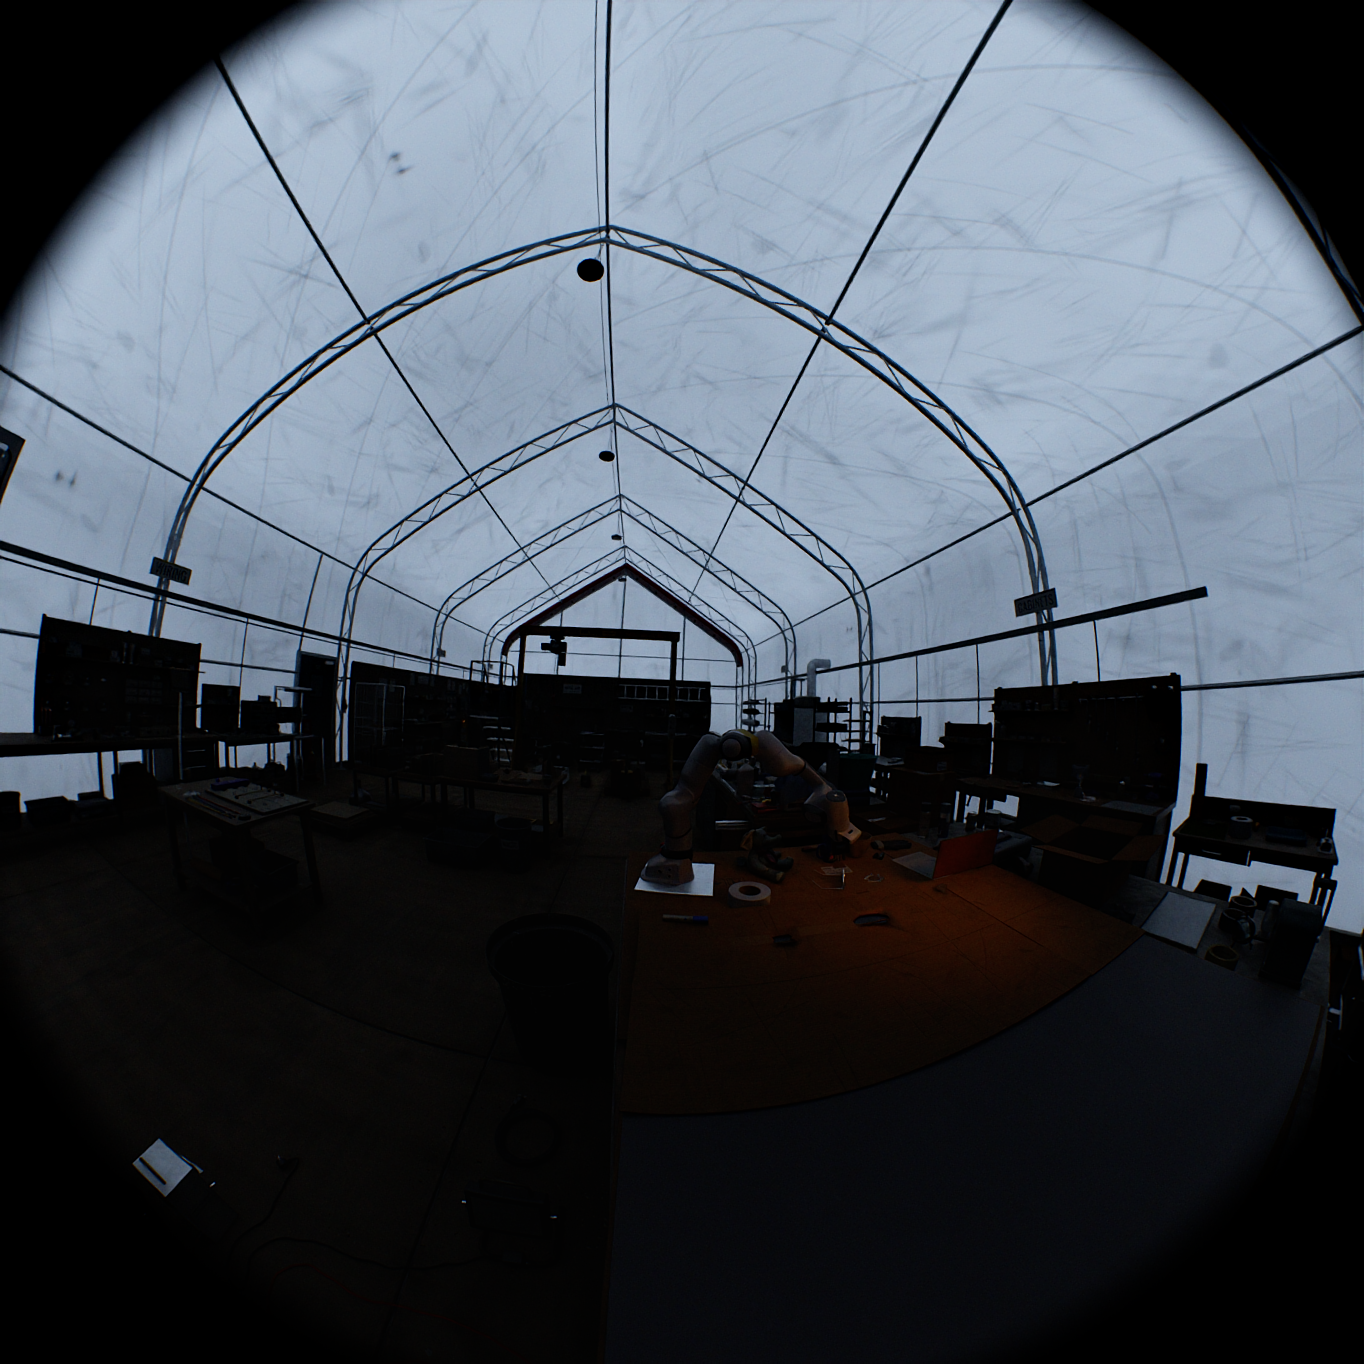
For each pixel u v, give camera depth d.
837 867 1.476
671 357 4.563
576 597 15.180
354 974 1.109
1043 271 1.080
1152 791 1.353
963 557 4.145
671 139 1.368
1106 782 1.831
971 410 2.705
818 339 2.948
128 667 1.106
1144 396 1.165
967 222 1.134
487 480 6.281
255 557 2.999
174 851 0.850
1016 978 0.503
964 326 1.991
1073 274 0.924
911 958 0.703
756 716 13.711
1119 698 1.786
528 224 2.145
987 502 3.416
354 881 1.977
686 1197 0.190
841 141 0.982
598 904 2.560
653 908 1.066
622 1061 0.494
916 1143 0.219
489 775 3.417
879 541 5.576
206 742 1.899
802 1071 0.415
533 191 1.762
